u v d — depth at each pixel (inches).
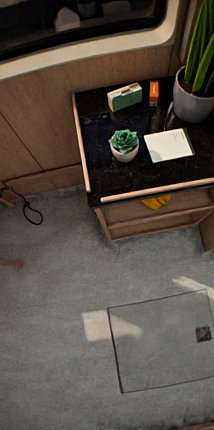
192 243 58.10
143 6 74.17
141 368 52.15
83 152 28.96
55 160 50.67
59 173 55.02
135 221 41.73
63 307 58.03
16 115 34.90
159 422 48.13
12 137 40.06
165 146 28.35
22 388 53.87
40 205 65.40
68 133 42.14
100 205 27.90
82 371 53.55
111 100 28.73
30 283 60.47
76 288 58.85
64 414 51.20
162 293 56.09
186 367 50.94
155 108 30.21
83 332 55.96
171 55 28.08
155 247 59.03
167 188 26.61
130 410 49.84
